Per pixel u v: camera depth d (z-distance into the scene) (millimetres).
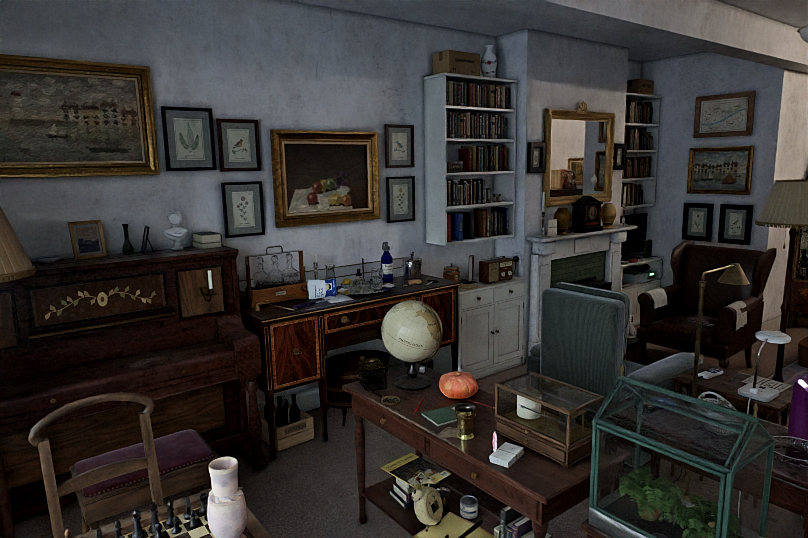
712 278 5008
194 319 3312
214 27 3513
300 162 3965
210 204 3640
